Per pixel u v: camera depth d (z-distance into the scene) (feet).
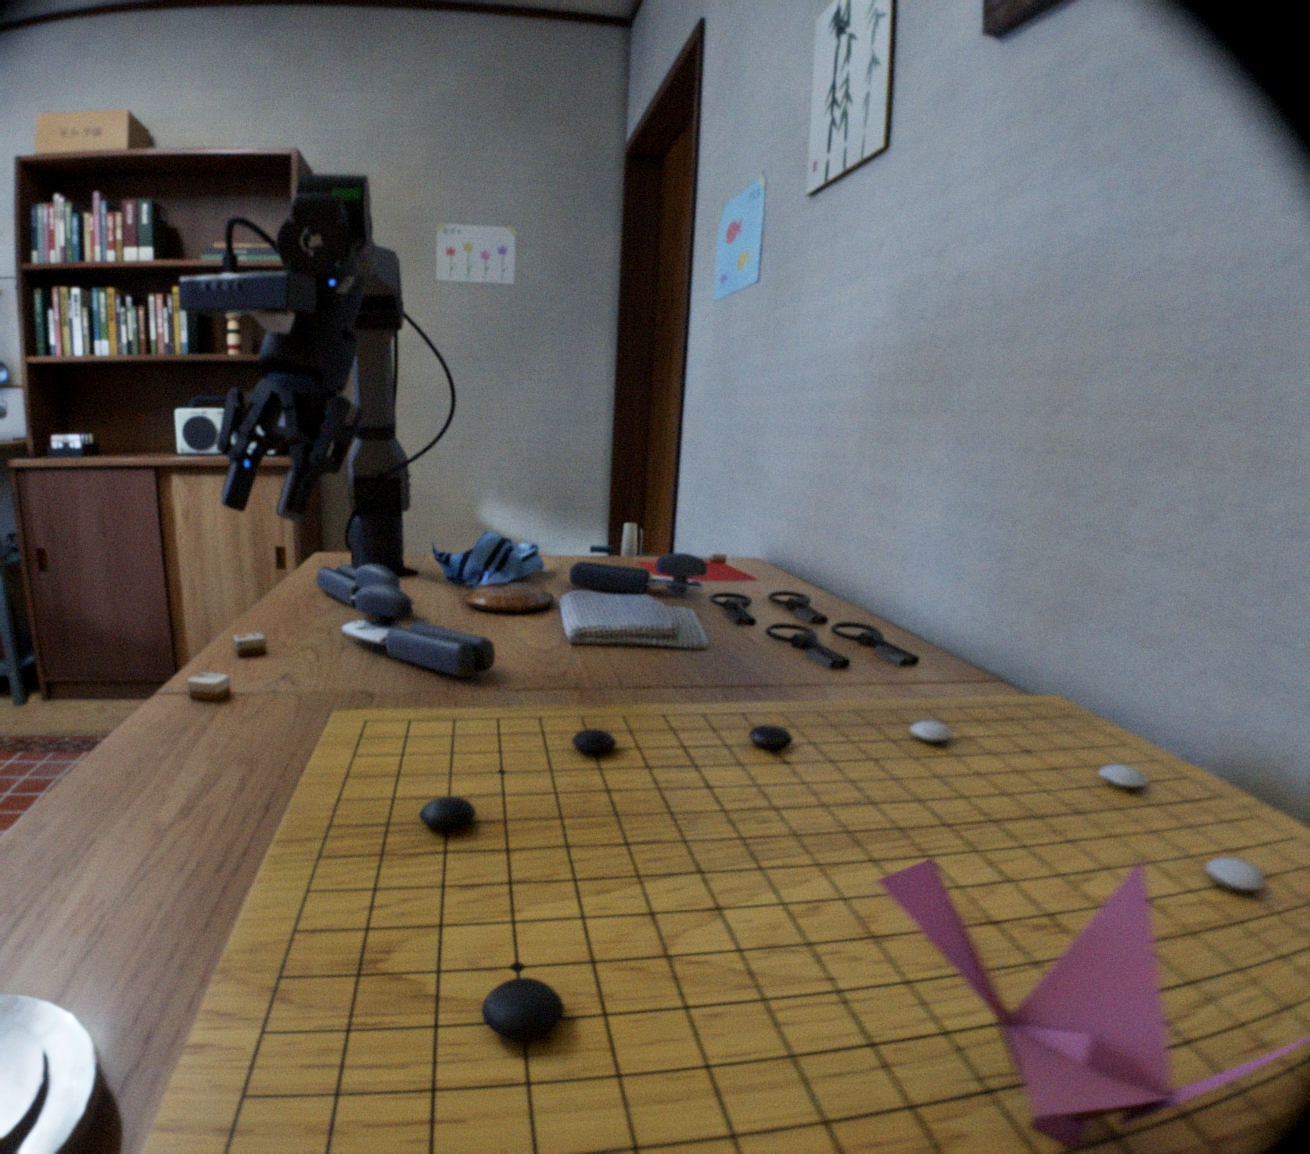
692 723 1.400
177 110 7.754
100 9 7.214
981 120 2.433
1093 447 2.053
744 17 4.645
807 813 1.086
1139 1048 0.533
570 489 9.661
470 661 2.144
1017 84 2.227
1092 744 1.361
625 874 0.921
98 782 1.481
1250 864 0.900
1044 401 2.244
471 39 8.035
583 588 3.468
